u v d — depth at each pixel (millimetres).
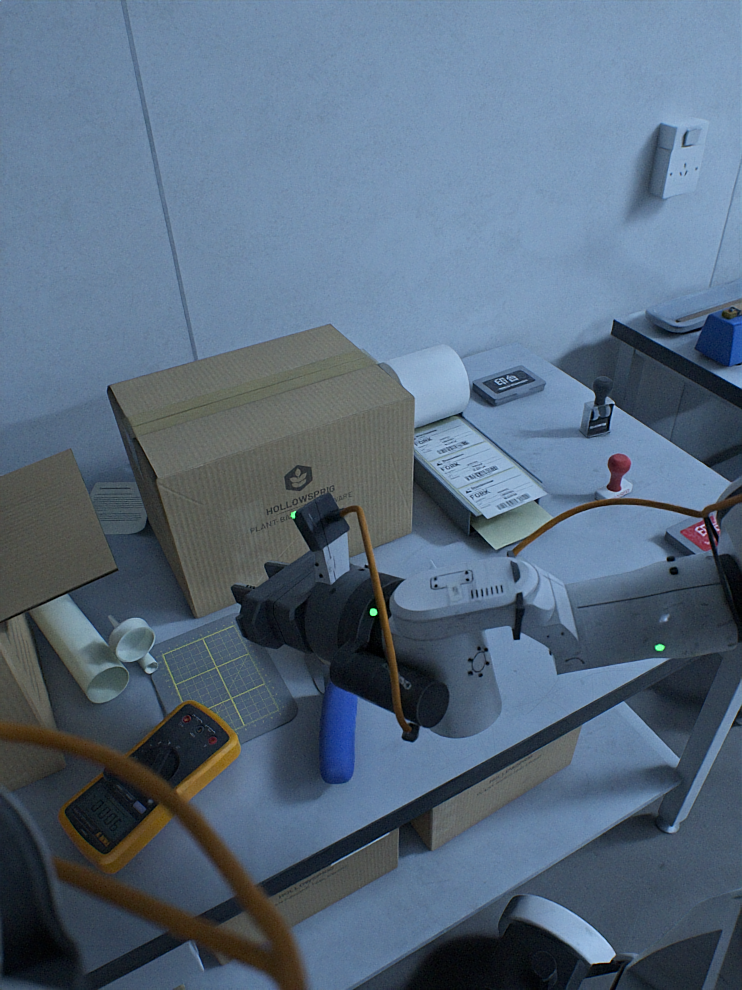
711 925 528
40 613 882
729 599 498
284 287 1175
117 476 1161
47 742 213
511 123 1207
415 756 767
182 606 942
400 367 1078
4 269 963
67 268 1001
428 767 757
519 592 517
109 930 644
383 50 1042
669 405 1875
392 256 1239
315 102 1037
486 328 1430
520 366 1346
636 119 1325
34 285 992
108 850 664
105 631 914
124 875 682
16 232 945
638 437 1190
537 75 1181
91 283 1027
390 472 942
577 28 1168
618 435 1196
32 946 172
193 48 926
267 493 862
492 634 889
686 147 1365
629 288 1563
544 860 1228
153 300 1084
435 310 1346
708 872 1379
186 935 169
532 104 1206
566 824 1274
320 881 1112
